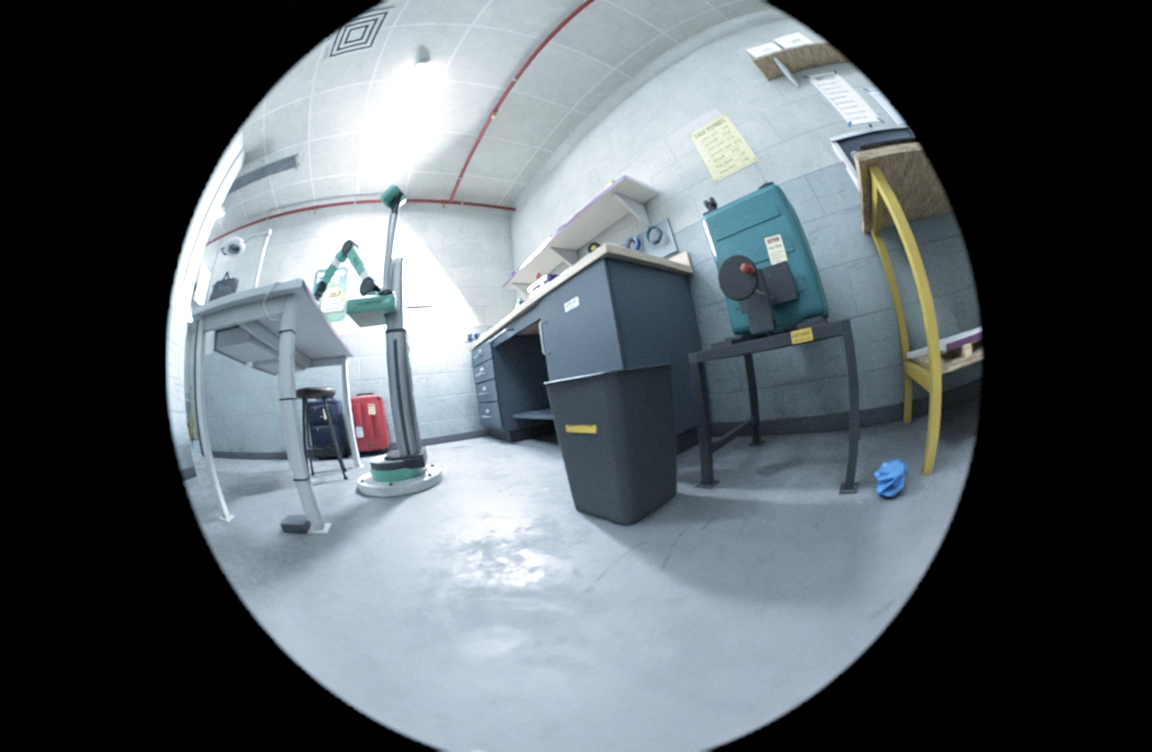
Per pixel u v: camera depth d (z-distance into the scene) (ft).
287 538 1.268
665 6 1.644
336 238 6.802
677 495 2.584
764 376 3.754
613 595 1.272
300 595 0.614
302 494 1.723
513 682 0.586
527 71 4.244
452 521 2.548
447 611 1.104
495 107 5.057
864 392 2.334
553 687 0.566
